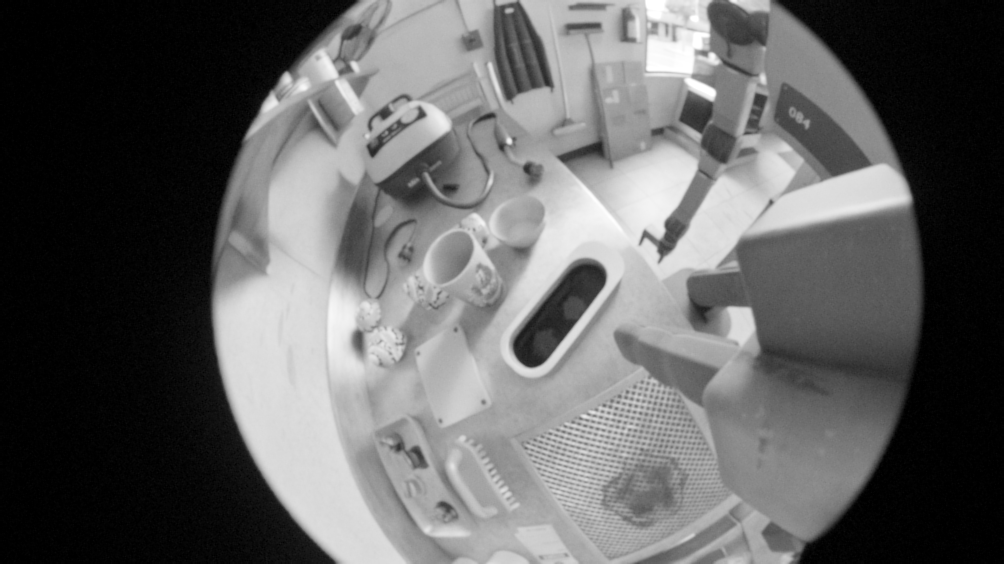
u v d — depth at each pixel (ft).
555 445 0.817
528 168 1.402
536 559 0.533
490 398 0.940
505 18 1.637
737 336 3.496
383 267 1.396
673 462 0.704
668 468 0.704
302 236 0.778
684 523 0.537
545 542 0.594
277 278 0.489
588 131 5.255
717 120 0.995
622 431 0.808
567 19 2.066
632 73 3.686
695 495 0.605
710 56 2.793
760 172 5.174
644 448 0.765
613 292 0.946
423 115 1.093
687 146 5.547
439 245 0.853
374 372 1.060
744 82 0.538
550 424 0.853
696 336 0.208
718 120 0.987
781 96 0.332
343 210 1.377
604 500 0.672
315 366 0.677
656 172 5.368
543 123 4.523
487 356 1.034
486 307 1.057
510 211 1.264
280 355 0.400
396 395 0.989
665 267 4.254
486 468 0.761
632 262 1.132
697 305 2.998
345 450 0.548
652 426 0.798
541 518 0.673
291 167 0.518
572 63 3.224
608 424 0.830
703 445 0.717
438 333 1.113
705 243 4.351
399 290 1.275
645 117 4.861
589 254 0.950
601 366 0.956
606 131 4.611
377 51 0.986
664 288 1.056
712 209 4.694
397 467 0.776
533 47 2.510
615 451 0.779
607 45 2.900
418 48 1.515
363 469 0.573
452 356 1.016
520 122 4.243
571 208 1.323
